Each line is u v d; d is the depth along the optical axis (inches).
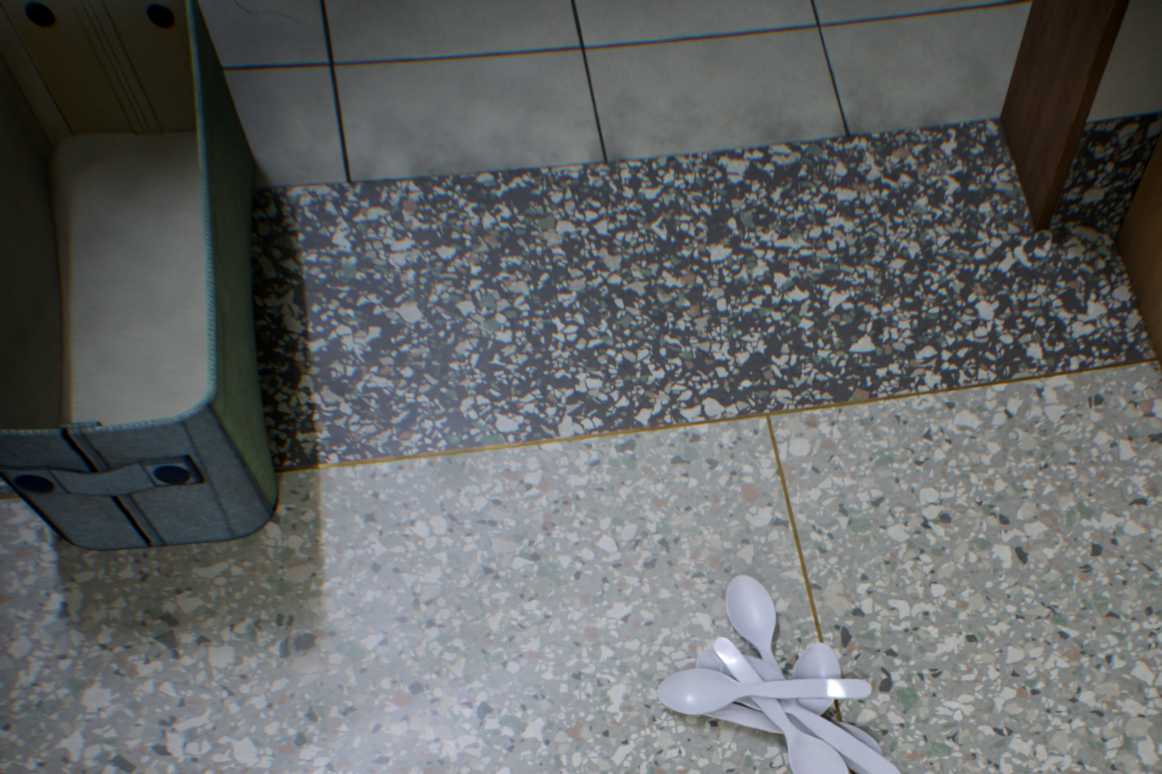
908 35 47.10
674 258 42.88
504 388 40.60
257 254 41.88
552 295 42.05
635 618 37.80
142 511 36.07
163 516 36.42
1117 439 41.13
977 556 39.25
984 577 38.98
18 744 35.31
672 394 40.89
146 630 36.77
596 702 36.70
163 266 41.43
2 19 39.73
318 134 43.84
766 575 38.60
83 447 33.16
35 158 41.78
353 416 39.87
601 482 39.51
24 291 38.51
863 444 40.58
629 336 41.63
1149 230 41.76
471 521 38.72
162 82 42.02
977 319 42.65
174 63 41.55
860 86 46.11
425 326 41.29
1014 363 42.06
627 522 39.02
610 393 40.76
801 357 41.71
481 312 41.63
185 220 42.14
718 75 45.94
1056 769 36.70
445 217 42.93
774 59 46.36
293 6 45.80
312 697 36.28
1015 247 43.84
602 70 45.71
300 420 39.69
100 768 35.17
